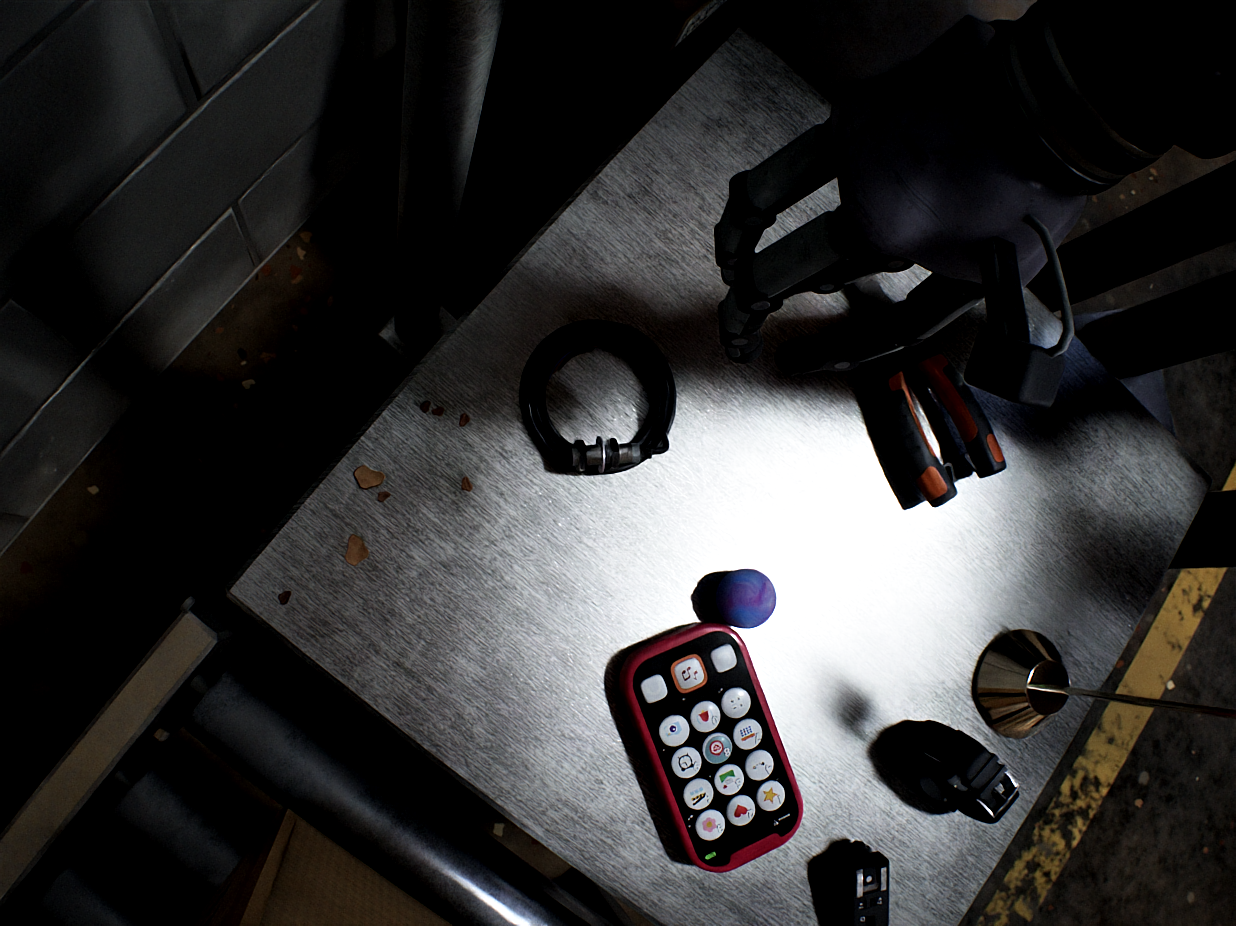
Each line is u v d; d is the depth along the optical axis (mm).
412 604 527
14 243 629
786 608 580
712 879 548
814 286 416
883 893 544
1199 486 673
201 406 1092
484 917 513
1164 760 1358
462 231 1195
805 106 628
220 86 732
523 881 539
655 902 538
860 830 574
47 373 820
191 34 636
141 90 635
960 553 614
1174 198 640
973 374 285
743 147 612
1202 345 1035
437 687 524
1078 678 626
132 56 595
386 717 515
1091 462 649
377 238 1168
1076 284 751
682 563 567
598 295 575
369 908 433
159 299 930
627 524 562
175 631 500
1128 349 1139
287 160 964
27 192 600
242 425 1101
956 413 603
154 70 631
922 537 608
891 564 601
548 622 544
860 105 294
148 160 716
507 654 536
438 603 530
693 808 529
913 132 277
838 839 570
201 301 1037
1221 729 1393
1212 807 1372
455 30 343
